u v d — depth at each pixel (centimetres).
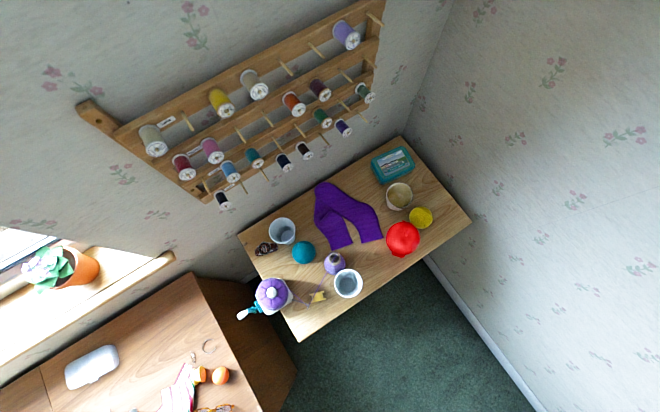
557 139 61.2
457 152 92.9
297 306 94.0
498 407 153.1
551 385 125.0
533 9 51.7
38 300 82.3
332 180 105.7
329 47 54.5
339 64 54.8
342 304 93.7
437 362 159.9
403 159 101.5
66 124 38.8
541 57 54.9
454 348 161.6
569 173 63.1
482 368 158.3
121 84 38.5
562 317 92.8
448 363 159.6
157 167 50.2
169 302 101.4
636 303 67.0
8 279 78.6
